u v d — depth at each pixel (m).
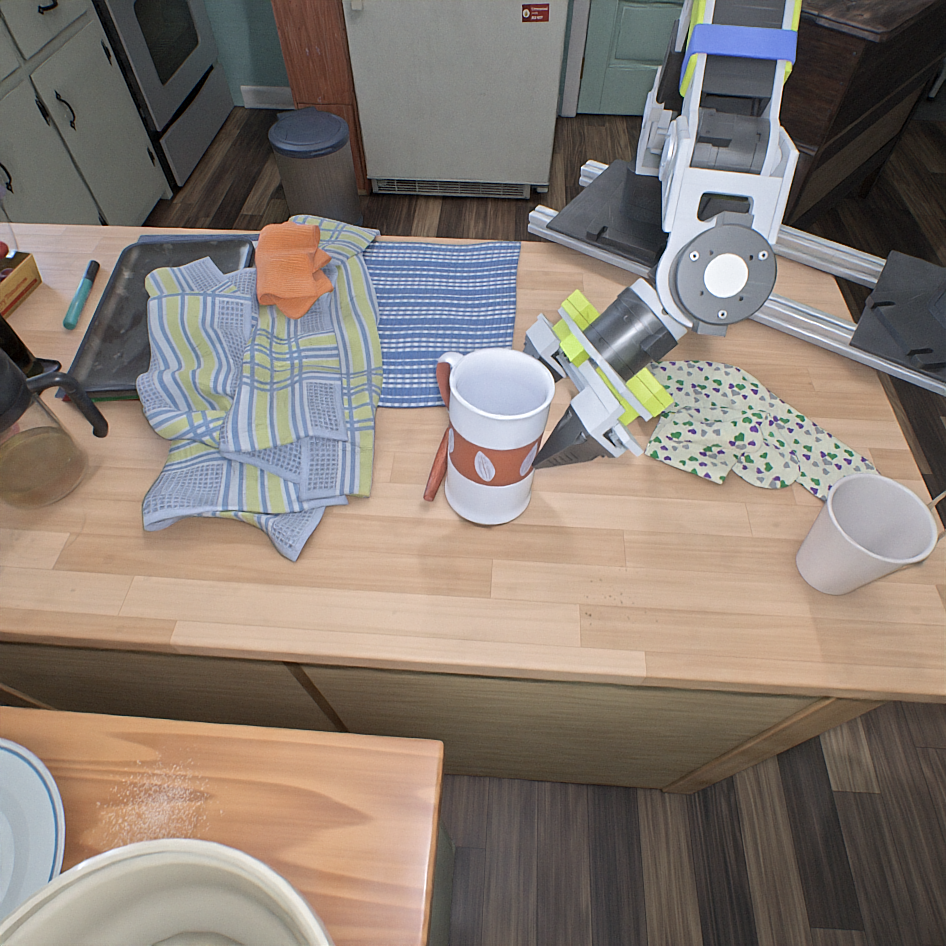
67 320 0.785
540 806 1.266
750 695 0.648
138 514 0.631
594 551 0.607
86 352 0.737
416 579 0.589
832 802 1.269
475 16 1.996
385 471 0.664
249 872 0.347
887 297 0.765
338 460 0.648
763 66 0.437
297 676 0.702
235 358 0.721
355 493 0.629
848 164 2.079
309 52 2.162
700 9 0.443
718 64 0.441
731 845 1.225
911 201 2.596
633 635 0.557
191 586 0.584
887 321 0.741
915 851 1.217
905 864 1.204
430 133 2.319
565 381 0.742
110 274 0.862
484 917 1.156
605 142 2.873
